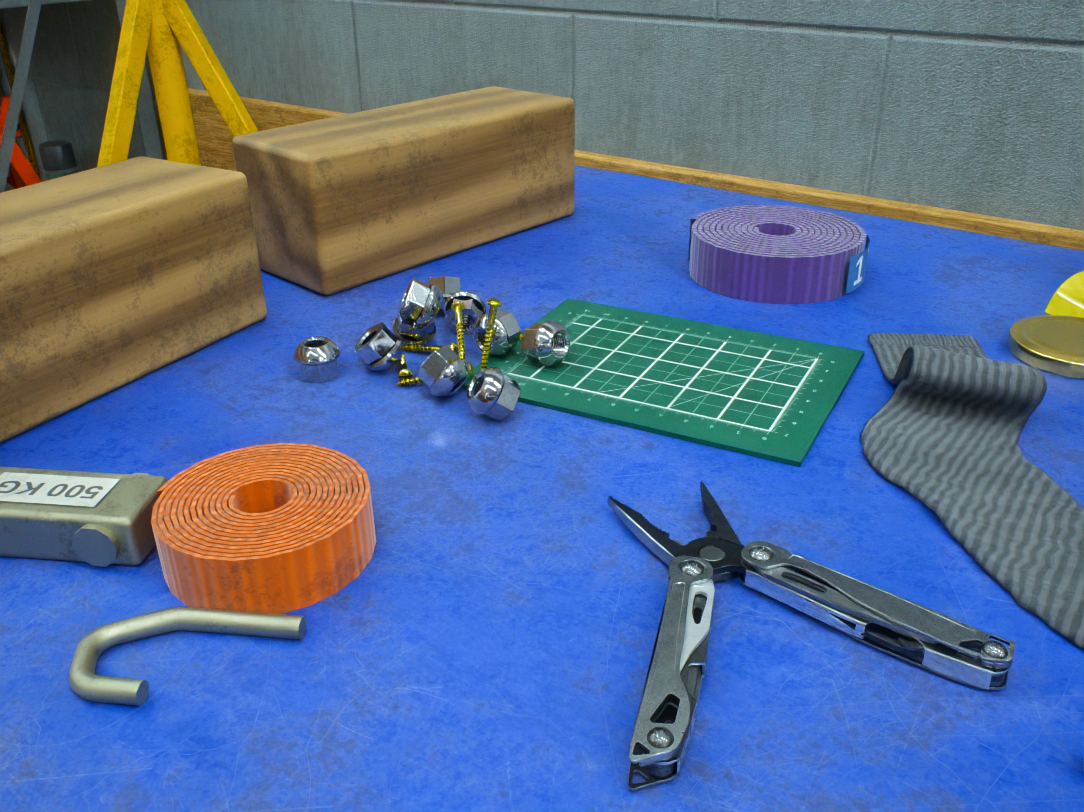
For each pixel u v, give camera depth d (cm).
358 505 36.9
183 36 145.4
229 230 55.3
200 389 51.4
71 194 51.7
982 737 29.7
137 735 30.2
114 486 38.9
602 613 35.0
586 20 123.9
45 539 37.7
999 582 35.9
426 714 30.8
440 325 58.5
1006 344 54.8
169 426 47.9
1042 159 98.2
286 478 38.7
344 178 60.7
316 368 51.5
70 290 47.6
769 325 57.7
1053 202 99.1
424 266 67.8
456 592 36.2
